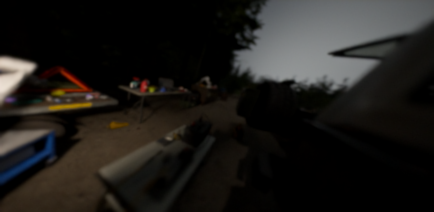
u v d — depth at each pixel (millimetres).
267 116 755
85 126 1175
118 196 389
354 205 218
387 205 180
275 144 1739
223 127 1973
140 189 427
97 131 1136
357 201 217
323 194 283
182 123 1771
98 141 1006
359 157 244
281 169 507
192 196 711
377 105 275
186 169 552
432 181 159
